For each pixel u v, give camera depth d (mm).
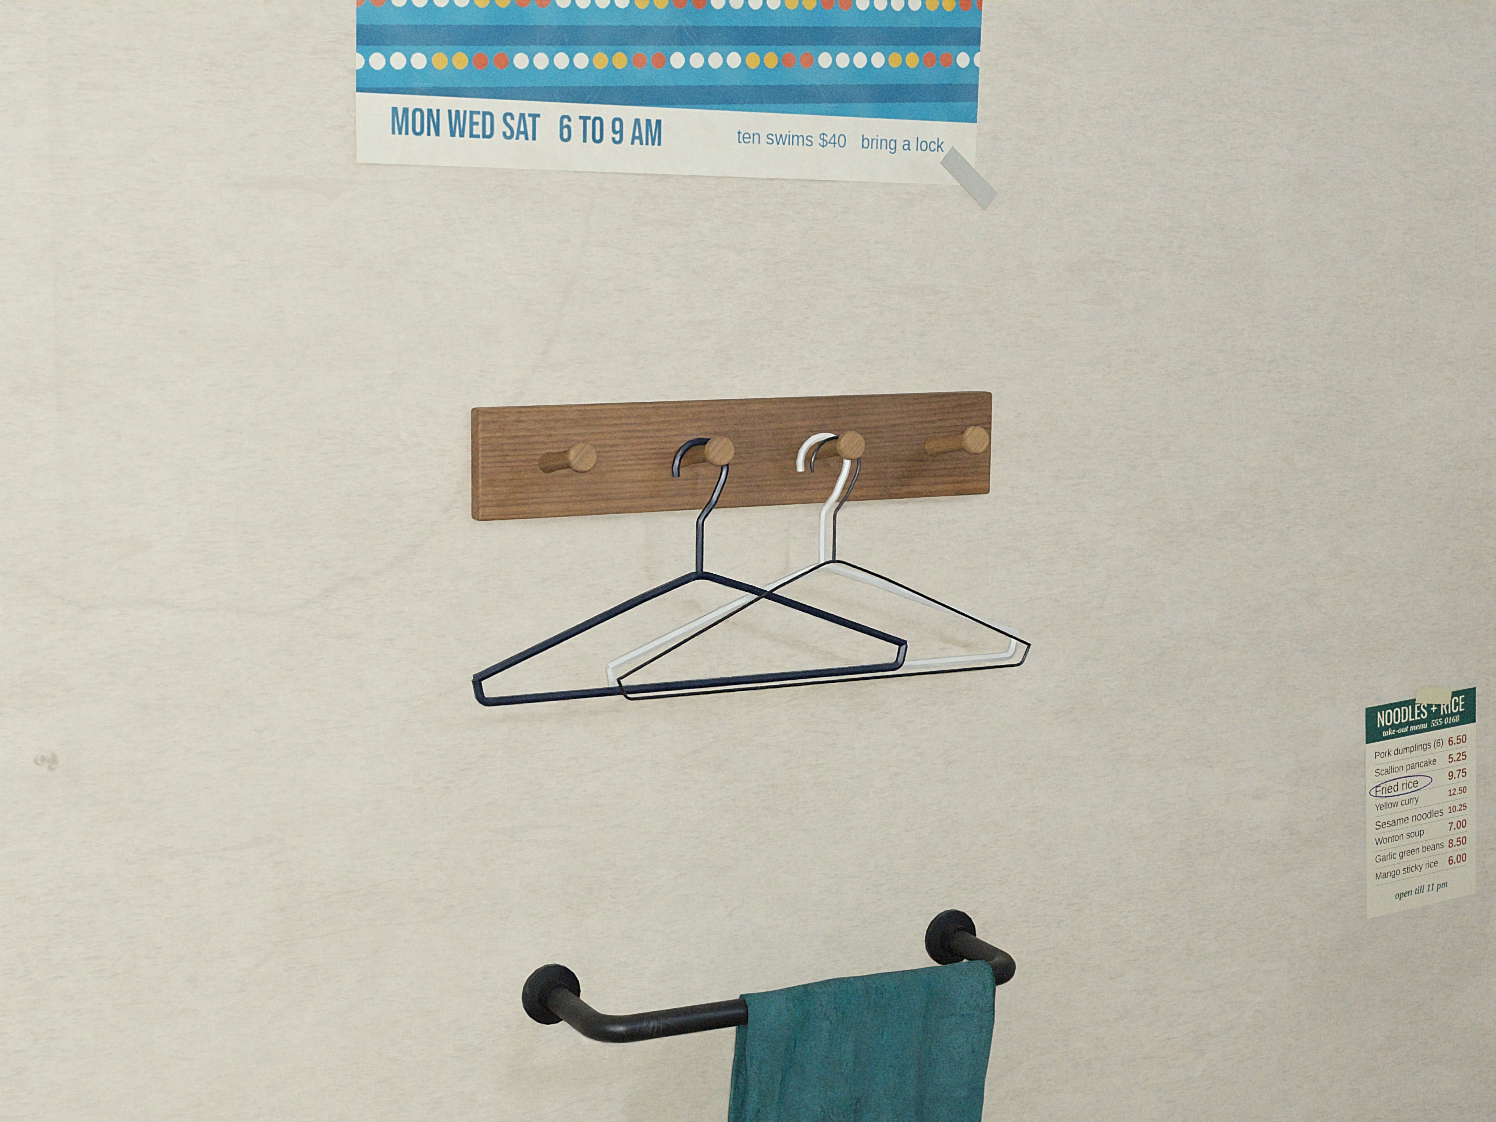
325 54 2004
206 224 1981
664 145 2139
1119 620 2416
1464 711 2622
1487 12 2511
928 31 2236
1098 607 2403
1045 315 2333
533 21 2073
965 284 2291
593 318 2136
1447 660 2604
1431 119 2498
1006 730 2377
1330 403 2492
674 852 2240
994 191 2287
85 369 1956
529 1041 2202
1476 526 2596
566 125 2099
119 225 1952
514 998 2190
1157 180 2366
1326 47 2431
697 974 2267
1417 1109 2671
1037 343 2333
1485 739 2642
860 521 2276
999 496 2338
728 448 2105
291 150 2003
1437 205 2517
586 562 2164
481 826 2155
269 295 2011
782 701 2267
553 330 2121
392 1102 2153
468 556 2116
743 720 2252
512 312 2103
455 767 2137
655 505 2164
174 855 2040
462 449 2100
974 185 2277
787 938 2303
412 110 2038
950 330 2290
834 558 2197
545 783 2175
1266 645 2498
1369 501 2530
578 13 2089
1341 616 2535
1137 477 2403
